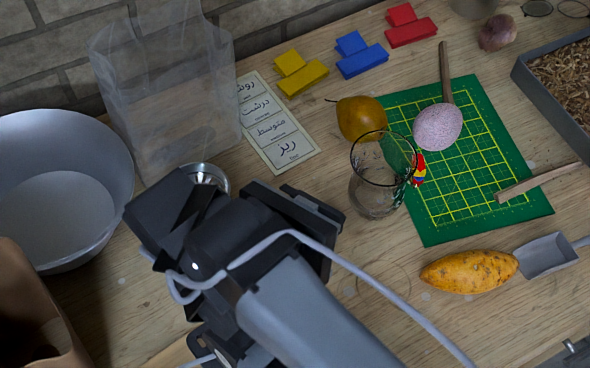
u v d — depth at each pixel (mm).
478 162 922
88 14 836
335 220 618
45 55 852
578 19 1065
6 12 781
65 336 788
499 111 972
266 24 1011
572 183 913
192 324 798
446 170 914
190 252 517
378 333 799
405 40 1021
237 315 484
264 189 641
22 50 830
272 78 992
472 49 1030
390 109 965
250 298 467
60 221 859
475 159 925
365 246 856
